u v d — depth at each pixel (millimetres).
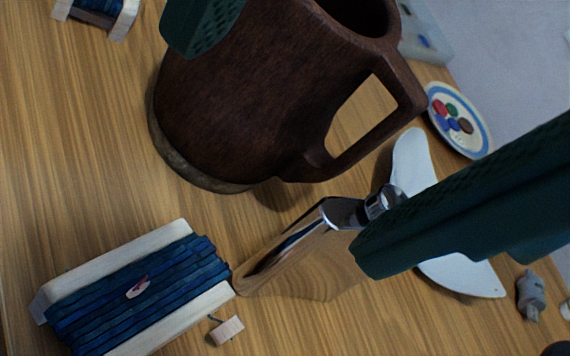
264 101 343
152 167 403
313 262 358
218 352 355
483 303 548
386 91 658
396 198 333
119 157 391
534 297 562
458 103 729
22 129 357
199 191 416
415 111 322
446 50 782
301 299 418
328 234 321
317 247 333
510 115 750
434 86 707
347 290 411
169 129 384
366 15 380
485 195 97
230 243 407
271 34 316
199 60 348
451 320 505
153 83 448
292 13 304
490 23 771
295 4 301
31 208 333
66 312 274
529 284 576
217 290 331
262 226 434
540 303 562
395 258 125
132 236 364
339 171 367
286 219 453
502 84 759
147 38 471
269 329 387
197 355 346
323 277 387
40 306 288
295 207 466
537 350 560
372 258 131
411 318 476
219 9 124
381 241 125
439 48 837
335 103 362
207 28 129
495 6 764
